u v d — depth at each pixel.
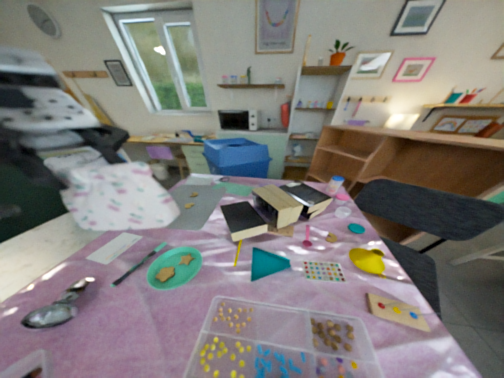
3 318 0.263
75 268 0.346
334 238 0.433
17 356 0.223
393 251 0.688
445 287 0.913
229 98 1.697
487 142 0.666
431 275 0.589
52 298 0.291
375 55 1.289
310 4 1.144
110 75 1.691
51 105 0.157
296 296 0.301
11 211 0.112
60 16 1.387
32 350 0.229
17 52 0.121
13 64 0.119
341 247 0.410
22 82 0.130
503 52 1.181
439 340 0.246
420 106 1.513
